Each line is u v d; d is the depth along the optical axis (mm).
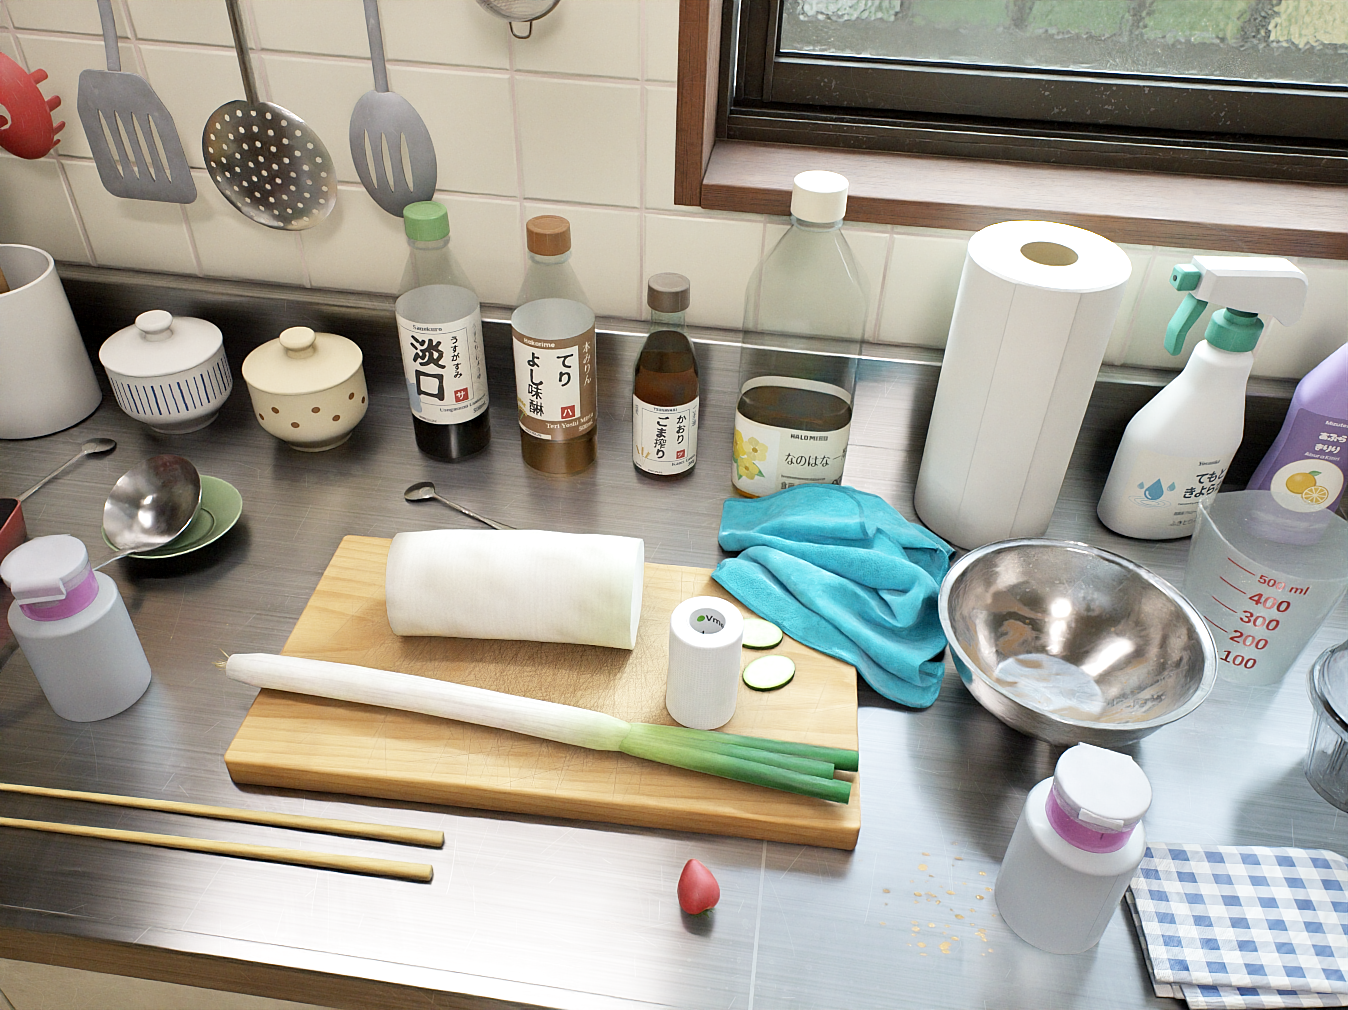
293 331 881
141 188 844
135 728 683
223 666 682
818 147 901
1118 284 705
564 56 797
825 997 559
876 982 566
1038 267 719
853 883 610
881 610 758
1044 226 769
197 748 672
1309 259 811
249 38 824
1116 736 635
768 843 629
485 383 891
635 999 555
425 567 683
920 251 851
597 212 870
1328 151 866
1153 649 717
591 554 685
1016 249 740
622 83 803
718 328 920
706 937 583
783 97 919
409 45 809
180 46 836
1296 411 799
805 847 628
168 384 881
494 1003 553
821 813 620
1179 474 811
